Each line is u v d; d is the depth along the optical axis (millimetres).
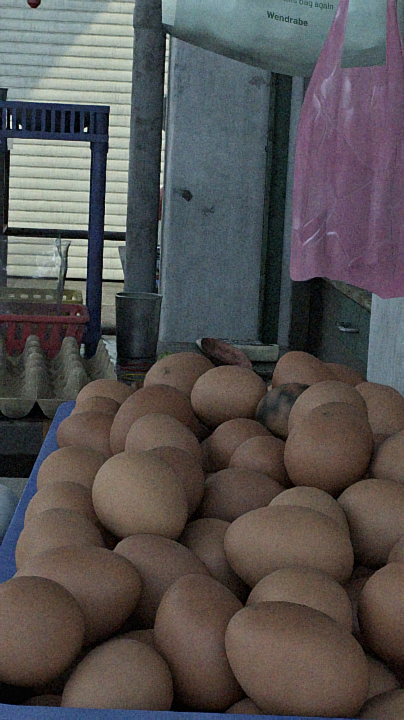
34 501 718
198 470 735
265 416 876
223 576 680
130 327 2272
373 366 2081
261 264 3712
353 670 547
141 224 3872
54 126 2197
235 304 3746
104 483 685
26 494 837
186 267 3721
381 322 2037
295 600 591
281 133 3677
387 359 1989
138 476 678
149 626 643
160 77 3825
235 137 3676
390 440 752
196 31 1863
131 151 3860
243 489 738
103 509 683
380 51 1868
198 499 735
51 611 557
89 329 2257
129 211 3884
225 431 851
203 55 3637
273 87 3629
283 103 3665
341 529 657
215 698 577
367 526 706
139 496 673
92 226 2232
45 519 671
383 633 599
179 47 3629
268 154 3656
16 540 747
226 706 583
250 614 555
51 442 972
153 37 3794
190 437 826
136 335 2274
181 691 579
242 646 550
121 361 2246
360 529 708
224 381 916
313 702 542
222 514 737
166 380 1034
